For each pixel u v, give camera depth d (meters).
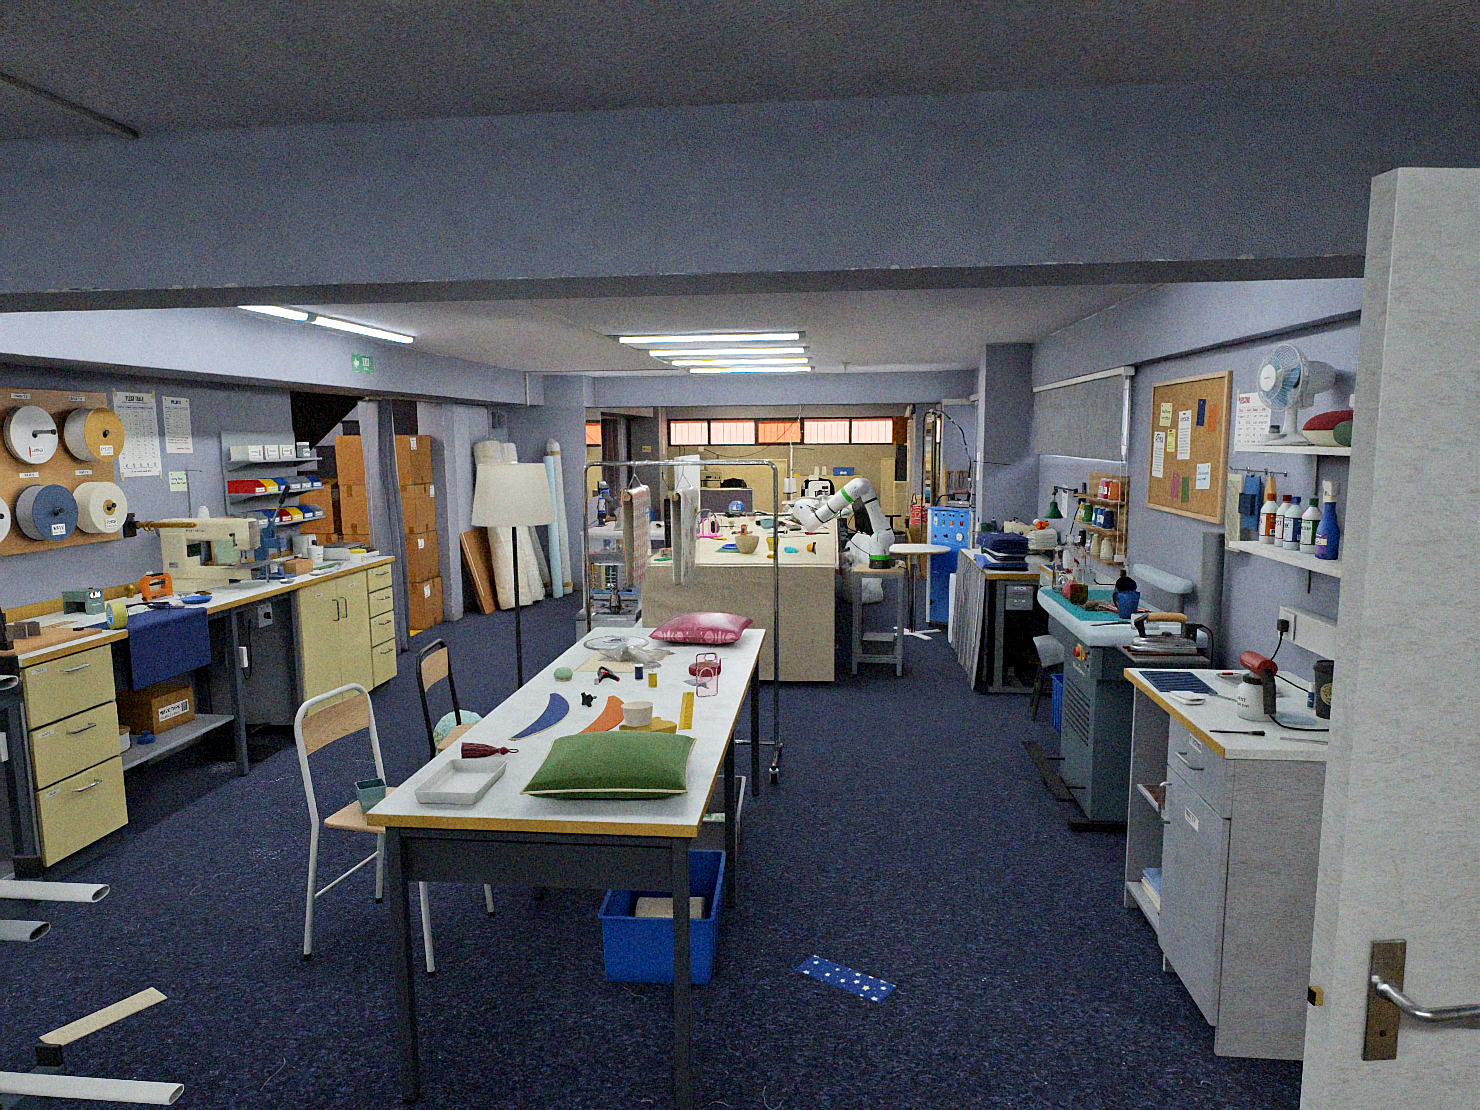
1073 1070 2.530
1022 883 3.583
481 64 1.721
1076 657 3.938
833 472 16.810
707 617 4.171
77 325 3.965
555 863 2.337
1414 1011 1.069
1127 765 4.001
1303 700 2.890
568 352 7.589
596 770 2.334
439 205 2.032
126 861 3.844
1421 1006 1.072
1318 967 1.143
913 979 2.959
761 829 4.097
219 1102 2.439
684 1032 2.317
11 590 4.146
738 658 3.853
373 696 6.221
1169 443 4.394
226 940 3.229
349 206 2.053
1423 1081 1.144
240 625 5.308
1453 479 1.045
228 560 5.490
